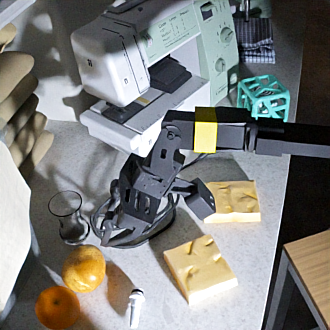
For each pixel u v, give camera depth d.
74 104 1.044
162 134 0.558
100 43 0.765
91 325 0.681
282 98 0.980
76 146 1.009
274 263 1.592
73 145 1.013
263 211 0.823
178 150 0.623
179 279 0.709
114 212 0.610
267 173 0.895
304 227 1.699
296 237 1.668
